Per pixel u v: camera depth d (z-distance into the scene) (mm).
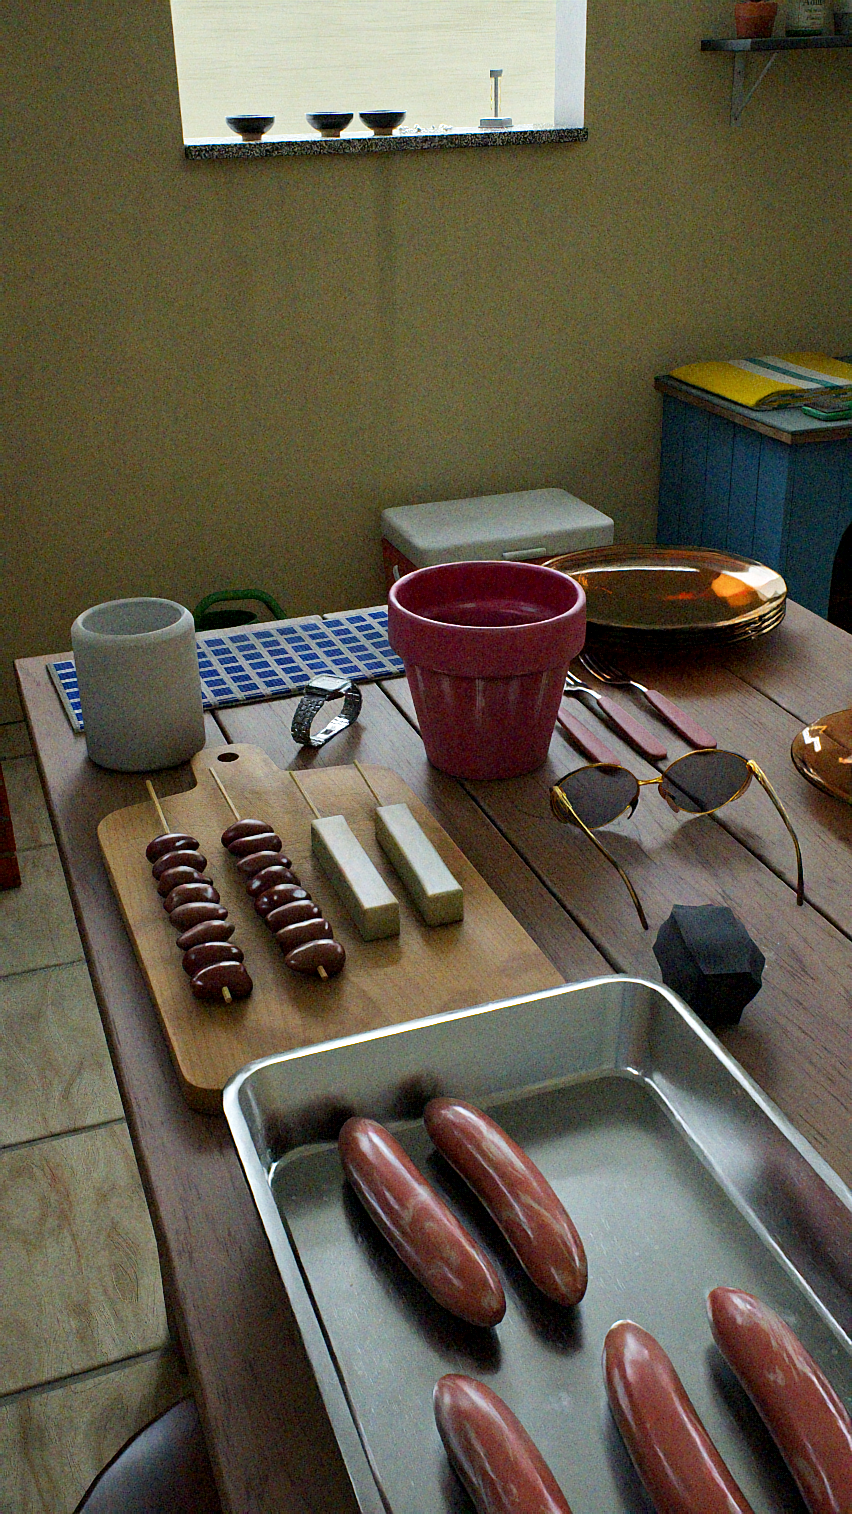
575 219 2946
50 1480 1395
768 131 3014
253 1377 573
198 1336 592
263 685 1183
